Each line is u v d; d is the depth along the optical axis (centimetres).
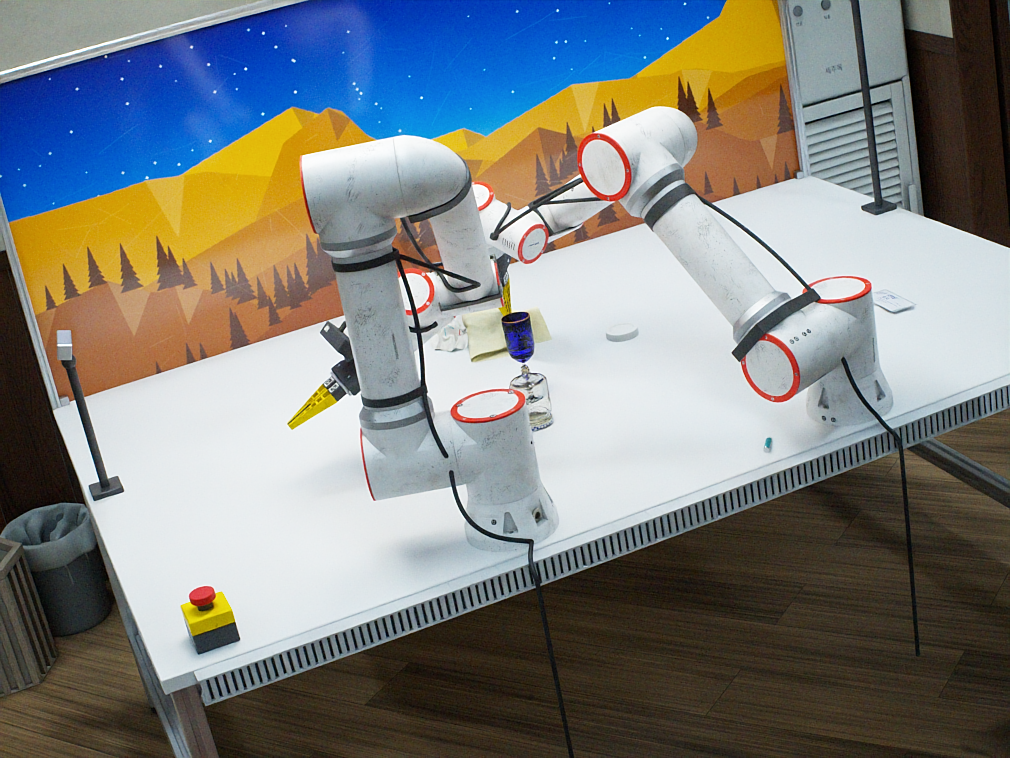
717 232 266.5
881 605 363.2
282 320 365.8
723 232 267.4
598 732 339.6
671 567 396.9
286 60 349.0
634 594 388.5
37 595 403.7
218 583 262.3
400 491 253.3
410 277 275.2
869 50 446.2
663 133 272.3
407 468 250.7
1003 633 343.2
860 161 456.4
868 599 366.6
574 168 381.4
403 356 247.8
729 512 262.0
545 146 377.1
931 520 393.3
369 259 241.9
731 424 281.7
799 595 374.0
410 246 372.1
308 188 237.2
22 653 394.8
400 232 370.2
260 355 356.9
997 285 316.8
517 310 352.9
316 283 366.3
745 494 262.5
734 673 350.1
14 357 419.0
